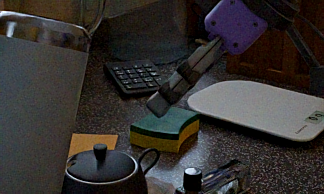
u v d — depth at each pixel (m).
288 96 0.933
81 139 0.805
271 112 0.869
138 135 0.791
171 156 0.770
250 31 0.486
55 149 0.437
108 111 0.908
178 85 0.517
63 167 0.454
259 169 0.739
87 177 0.569
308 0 0.984
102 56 1.172
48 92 0.424
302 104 0.901
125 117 0.887
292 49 1.016
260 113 0.864
